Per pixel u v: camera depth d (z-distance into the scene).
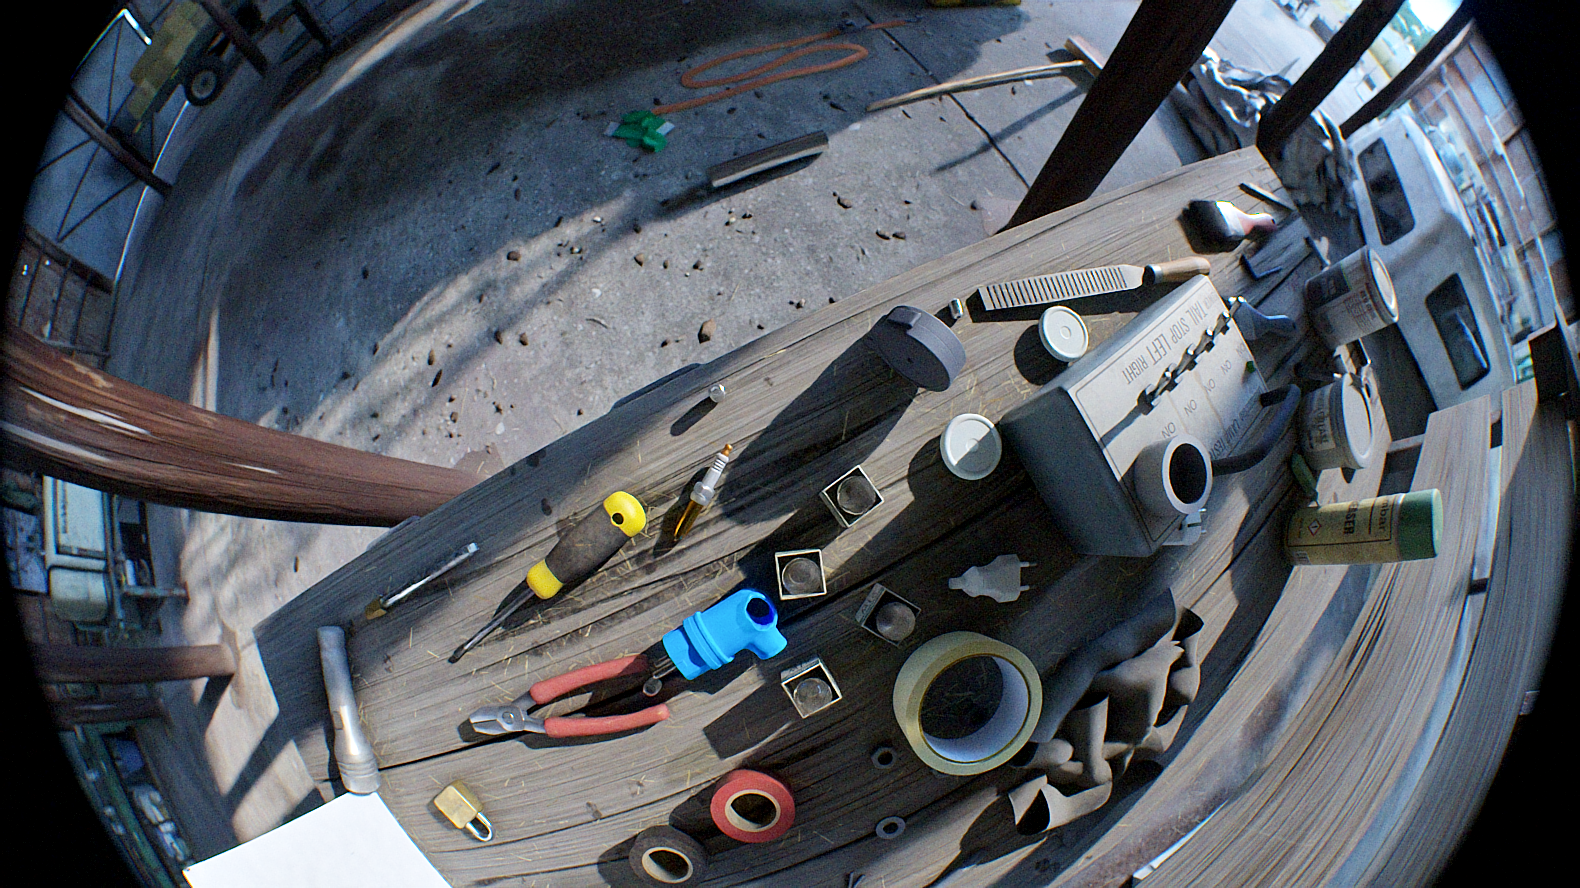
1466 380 1.173
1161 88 0.638
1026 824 0.292
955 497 0.358
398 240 1.327
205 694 0.893
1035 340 0.384
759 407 0.367
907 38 1.545
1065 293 0.384
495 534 0.343
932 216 1.364
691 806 0.305
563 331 1.263
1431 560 0.169
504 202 1.352
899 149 1.413
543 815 0.296
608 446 0.359
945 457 0.351
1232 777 1.007
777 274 1.311
